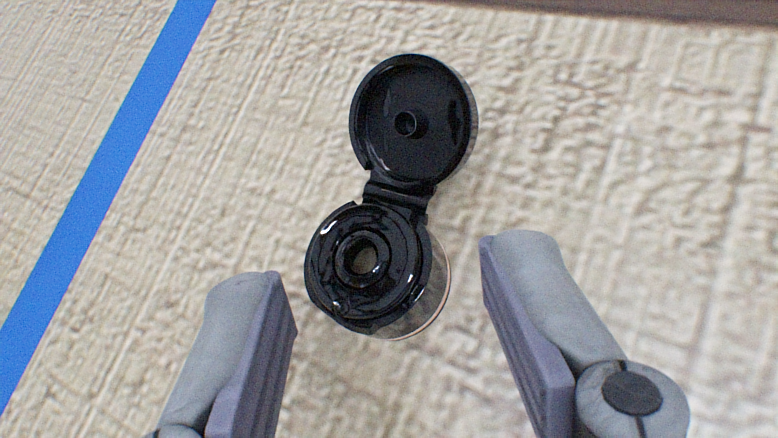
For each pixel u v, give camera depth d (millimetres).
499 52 144
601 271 114
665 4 132
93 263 169
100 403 149
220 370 73
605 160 123
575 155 126
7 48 236
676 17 129
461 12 153
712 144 116
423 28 156
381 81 123
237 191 159
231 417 66
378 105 125
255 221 153
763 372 98
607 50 133
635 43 131
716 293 105
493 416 112
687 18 128
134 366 149
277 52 174
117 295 161
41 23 234
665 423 55
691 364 103
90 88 204
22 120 212
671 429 54
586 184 122
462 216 130
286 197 152
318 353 131
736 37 122
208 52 187
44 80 217
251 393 72
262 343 80
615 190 120
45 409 155
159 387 144
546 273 81
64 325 164
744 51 121
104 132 191
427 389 119
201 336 82
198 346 80
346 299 111
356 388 124
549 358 66
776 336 99
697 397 100
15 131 211
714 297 105
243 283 90
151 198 171
